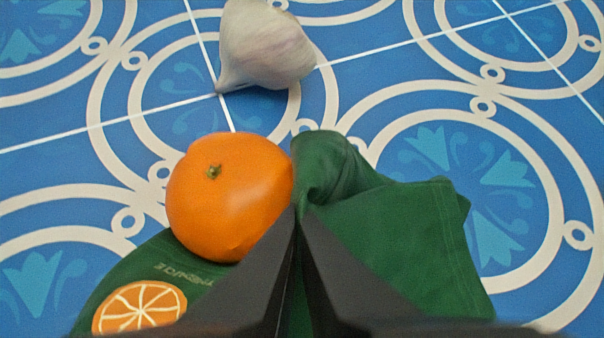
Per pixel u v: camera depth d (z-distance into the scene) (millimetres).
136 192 224
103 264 203
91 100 253
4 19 284
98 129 243
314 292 95
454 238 199
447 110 262
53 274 200
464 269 197
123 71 266
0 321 188
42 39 277
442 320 59
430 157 243
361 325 55
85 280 199
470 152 246
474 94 269
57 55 270
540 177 240
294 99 261
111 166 231
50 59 268
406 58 283
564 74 282
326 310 81
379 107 260
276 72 230
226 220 170
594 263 215
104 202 220
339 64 277
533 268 212
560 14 313
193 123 248
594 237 222
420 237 184
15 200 218
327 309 80
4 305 192
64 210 217
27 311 191
